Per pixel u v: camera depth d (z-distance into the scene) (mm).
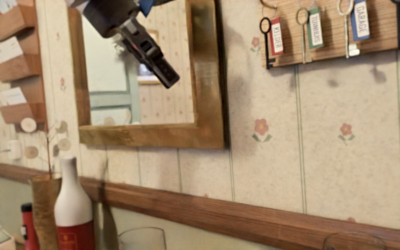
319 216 517
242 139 602
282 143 549
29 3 1123
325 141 501
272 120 558
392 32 416
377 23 427
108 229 933
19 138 1313
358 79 462
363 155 467
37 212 878
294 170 539
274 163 563
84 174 996
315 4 477
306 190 528
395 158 441
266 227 567
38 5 1099
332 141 494
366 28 419
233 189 626
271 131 561
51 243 891
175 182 731
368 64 452
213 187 659
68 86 1013
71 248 826
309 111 514
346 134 480
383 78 442
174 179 733
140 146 803
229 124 618
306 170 525
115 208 900
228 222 621
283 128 546
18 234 1418
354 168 477
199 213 670
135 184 830
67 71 1009
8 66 1191
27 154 835
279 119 549
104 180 922
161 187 764
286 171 549
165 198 743
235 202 624
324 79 494
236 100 603
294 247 540
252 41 570
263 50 539
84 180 984
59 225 829
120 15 529
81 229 831
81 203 835
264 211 576
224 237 651
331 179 500
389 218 452
